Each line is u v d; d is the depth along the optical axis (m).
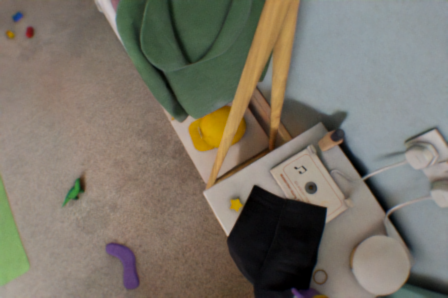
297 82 0.719
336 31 0.476
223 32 0.451
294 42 0.627
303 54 0.620
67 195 1.045
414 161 0.418
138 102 1.224
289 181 0.604
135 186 1.112
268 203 0.600
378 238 0.500
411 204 0.527
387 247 0.471
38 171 1.130
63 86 1.253
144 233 1.058
